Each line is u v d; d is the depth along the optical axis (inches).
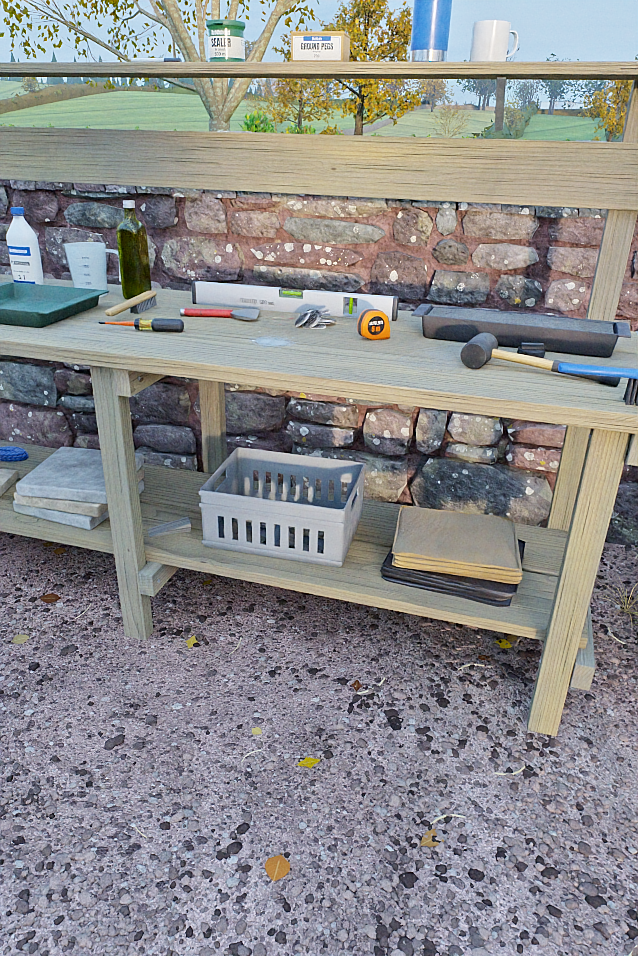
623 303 86.87
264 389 106.32
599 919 51.17
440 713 69.07
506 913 51.41
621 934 50.23
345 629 80.30
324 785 61.12
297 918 50.70
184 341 64.85
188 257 101.12
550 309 90.80
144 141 78.07
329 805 59.32
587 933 50.02
